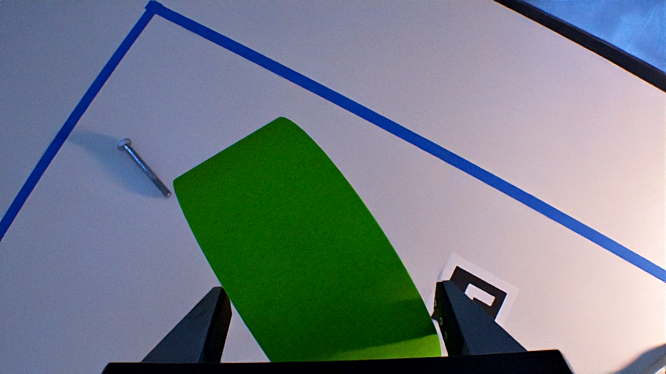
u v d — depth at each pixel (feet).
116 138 1.914
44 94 1.958
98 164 1.888
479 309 0.458
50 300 1.760
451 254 1.823
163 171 1.884
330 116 1.946
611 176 1.905
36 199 1.851
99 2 2.065
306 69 1.994
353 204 0.450
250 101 1.957
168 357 0.404
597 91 1.993
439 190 1.881
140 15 2.049
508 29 2.054
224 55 2.005
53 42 2.017
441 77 1.994
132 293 1.773
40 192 1.858
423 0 2.081
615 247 1.836
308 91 1.970
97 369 1.706
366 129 1.935
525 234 1.845
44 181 1.869
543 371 0.299
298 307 0.426
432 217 1.856
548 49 2.035
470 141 1.930
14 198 1.851
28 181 1.867
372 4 2.072
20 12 2.054
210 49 2.011
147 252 1.810
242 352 1.731
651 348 1.745
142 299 1.769
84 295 1.768
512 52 2.028
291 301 0.426
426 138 1.930
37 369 1.699
